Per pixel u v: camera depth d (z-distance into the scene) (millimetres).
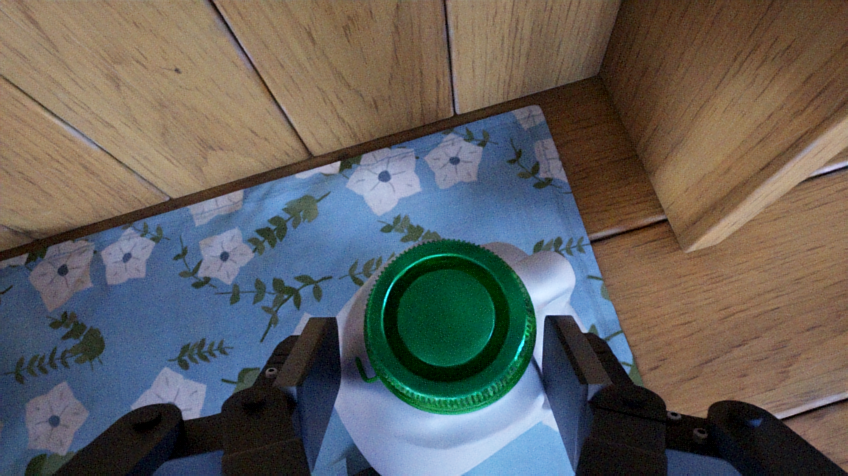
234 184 332
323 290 301
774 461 80
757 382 261
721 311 274
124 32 206
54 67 212
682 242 282
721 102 213
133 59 220
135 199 320
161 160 290
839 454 246
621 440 86
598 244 294
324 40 240
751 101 194
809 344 264
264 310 301
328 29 234
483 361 117
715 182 234
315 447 115
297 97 272
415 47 260
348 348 147
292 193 324
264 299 303
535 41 280
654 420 90
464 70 288
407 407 136
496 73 298
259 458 76
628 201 300
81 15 194
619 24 281
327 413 128
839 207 285
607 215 299
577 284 287
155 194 320
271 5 214
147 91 239
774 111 184
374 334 119
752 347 267
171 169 301
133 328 307
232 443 87
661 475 71
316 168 328
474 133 324
